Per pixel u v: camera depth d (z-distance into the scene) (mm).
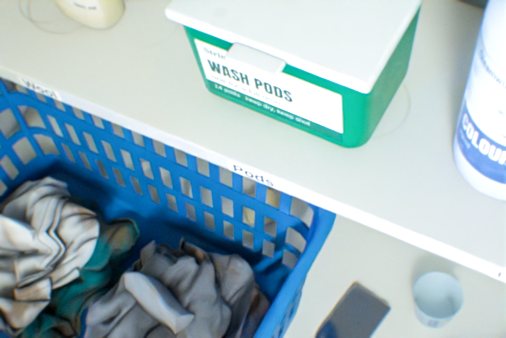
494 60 463
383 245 1069
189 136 645
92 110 687
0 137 1082
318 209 822
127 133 966
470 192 588
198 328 875
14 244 974
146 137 946
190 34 586
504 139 508
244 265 966
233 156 630
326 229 808
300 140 630
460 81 640
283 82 572
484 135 523
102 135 1008
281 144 630
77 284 1041
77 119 1012
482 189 576
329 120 586
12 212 1020
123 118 667
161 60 690
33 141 1124
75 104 695
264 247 1089
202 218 1041
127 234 1080
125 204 1145
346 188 602
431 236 573
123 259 1101
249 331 998
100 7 687
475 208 580
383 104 605
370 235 1079
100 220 1086
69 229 979
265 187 882
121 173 1072
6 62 711
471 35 663
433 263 1047
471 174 574
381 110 608
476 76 498
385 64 543
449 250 571
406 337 1000
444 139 614
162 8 722
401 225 581
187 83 673
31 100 1044
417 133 620
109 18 704
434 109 629
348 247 1073
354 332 998
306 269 789
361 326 1001
